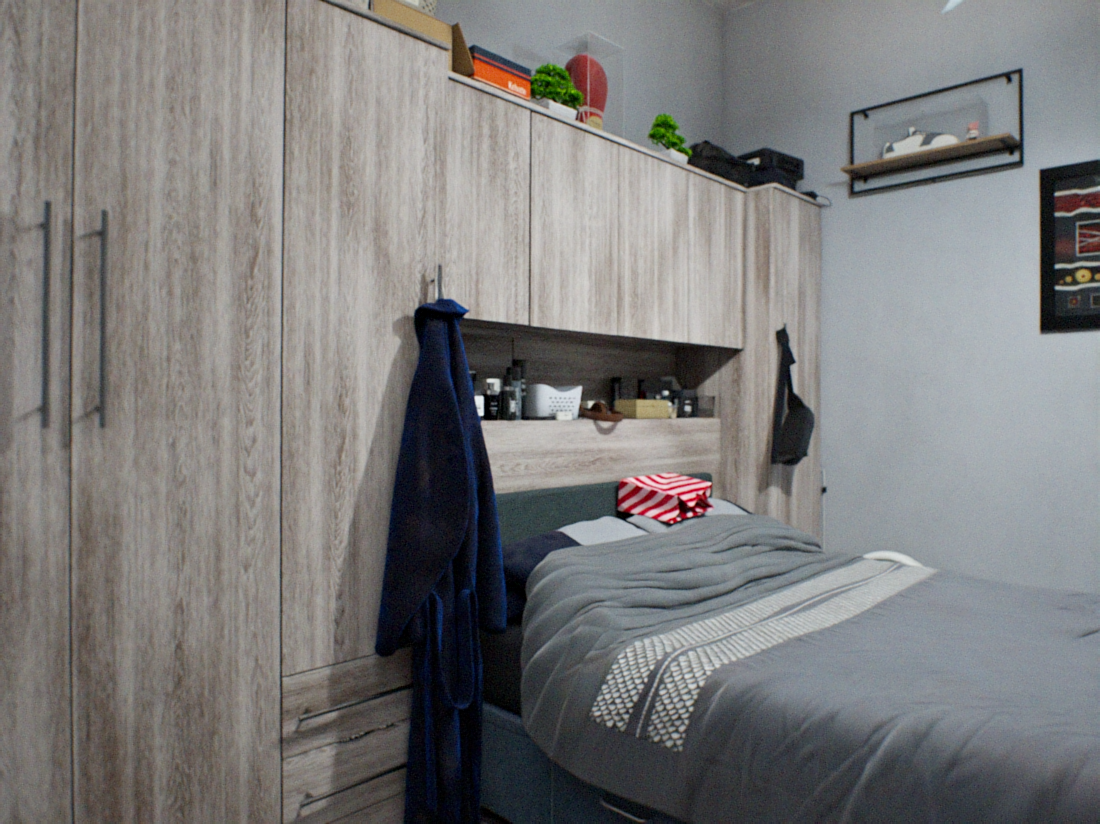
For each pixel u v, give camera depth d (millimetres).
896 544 3240
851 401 3380
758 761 1424
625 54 3286
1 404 1282
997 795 1145
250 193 1590
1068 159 2800
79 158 1363
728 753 1468
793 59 3574
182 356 1495
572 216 2477
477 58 2215
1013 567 2927
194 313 1511
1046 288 2832
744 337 3238
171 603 1482
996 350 2973
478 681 1803
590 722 1670
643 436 2930
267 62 1613
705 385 3373
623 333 2664
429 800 1741
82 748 1370
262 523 1613
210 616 1536
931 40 3140
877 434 3299
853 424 3374
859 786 1286
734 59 3795
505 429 2427
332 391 1728
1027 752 1167
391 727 1843
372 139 1797
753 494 3206
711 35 3762
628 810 1716
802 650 1693
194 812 1511
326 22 1710
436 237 1931
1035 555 2875
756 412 3197
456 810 1773
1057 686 1457
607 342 3142
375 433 1808
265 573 1618
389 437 1836
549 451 2568
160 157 1462
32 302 1314
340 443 1743
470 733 1861
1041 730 1209
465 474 1763
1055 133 2829
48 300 1299
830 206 3449
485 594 1872
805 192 3416
